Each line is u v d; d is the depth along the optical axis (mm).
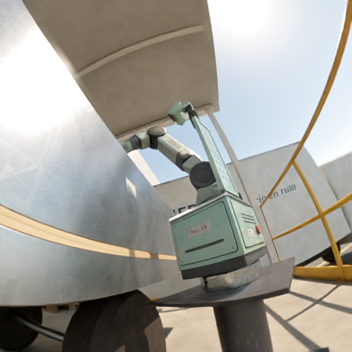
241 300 222
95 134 357
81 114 311
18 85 144
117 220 352
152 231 563
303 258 2217
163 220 765
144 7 1650
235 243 323
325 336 262
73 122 276
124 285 279
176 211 3461
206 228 387
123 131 3733
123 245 339
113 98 2950
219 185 398
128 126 3641
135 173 572
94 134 352
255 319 276
